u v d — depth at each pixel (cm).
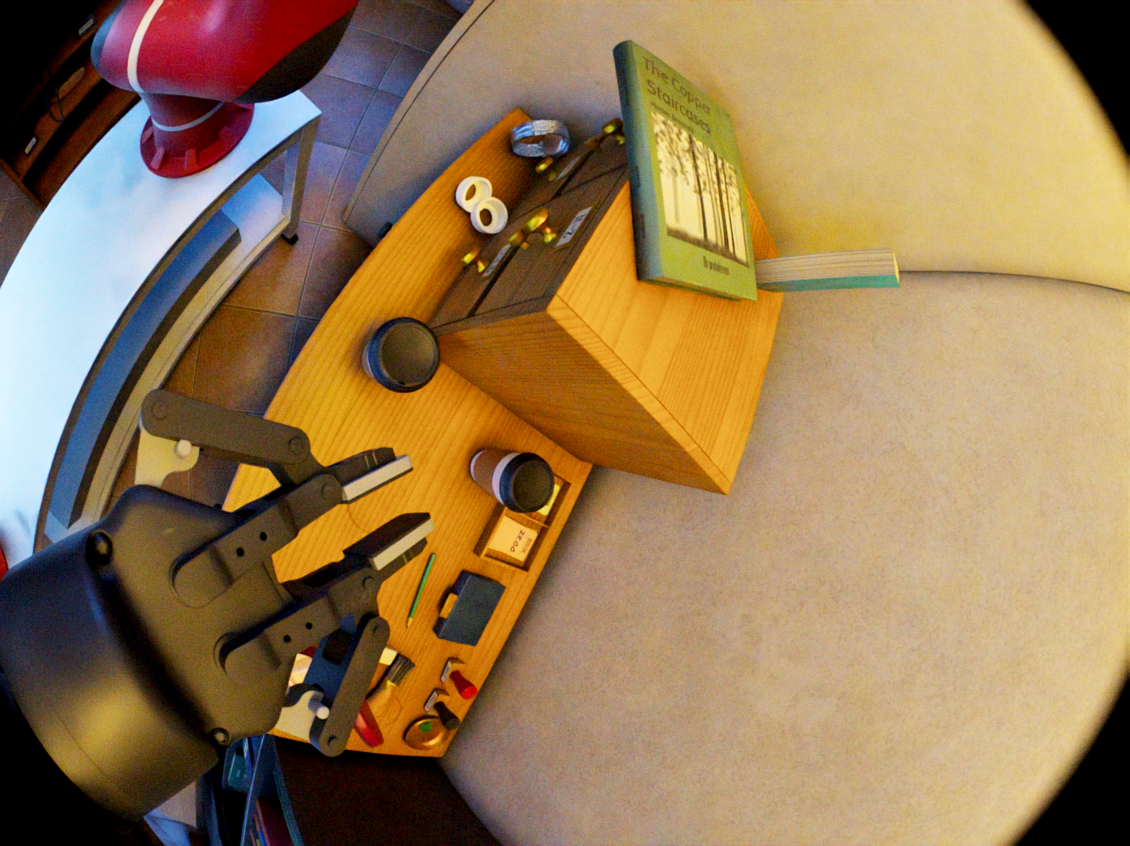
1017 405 21.7
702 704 33.0
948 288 33.0
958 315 31.0
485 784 41.0
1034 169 11.5
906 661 21.3
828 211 39.8
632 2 25.8
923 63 14.0
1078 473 12.5
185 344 64.1
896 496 30.4
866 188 33.1
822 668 27.1
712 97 34.2
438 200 41.1
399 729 41.8
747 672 32.1
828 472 37.6
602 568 52.1
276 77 16.3
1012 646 12.8
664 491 52.2
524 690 48.1
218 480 86.0
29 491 15.2
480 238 45.4
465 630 46.0
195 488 80.8
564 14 29.9
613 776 32.9
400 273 39.7
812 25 18.9
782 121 32.3
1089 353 12.7
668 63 32.3
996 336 25.8
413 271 40.6
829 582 31.6
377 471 13.7
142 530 5.6
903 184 28.8
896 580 26.4
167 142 24.0
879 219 35.5
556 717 42.5
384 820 27.2
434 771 43.2
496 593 48.8
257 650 7.2
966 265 30.2
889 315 39.2
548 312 23.0
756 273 37.2
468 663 49.0
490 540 47.7
